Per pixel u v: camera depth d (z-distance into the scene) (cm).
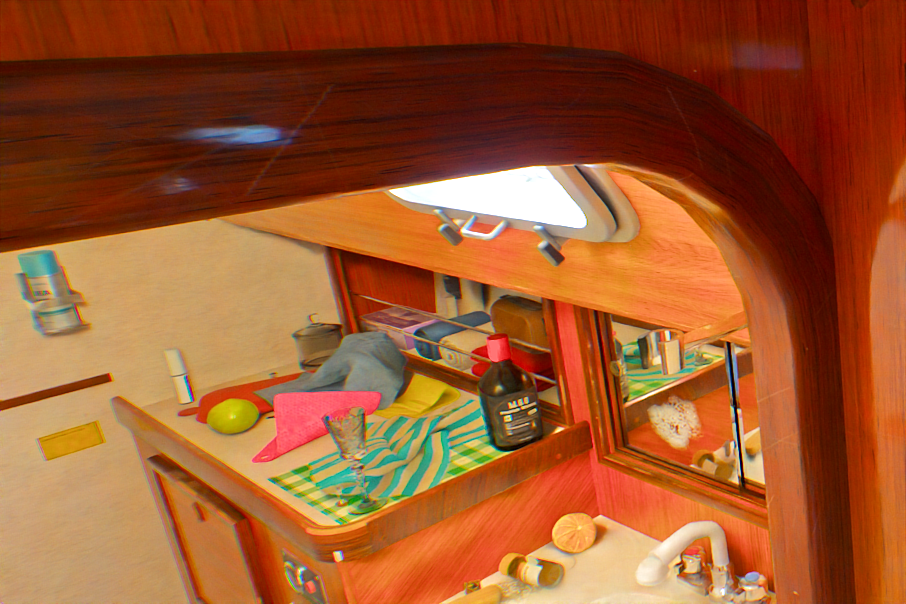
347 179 24.2
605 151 31.0
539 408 155.3
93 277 170.3
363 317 208.0
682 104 33.6
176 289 181.4
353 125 24.1
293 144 23.0
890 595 47.3
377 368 175.7
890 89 38.3
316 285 203.2
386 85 24.7
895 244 40.5
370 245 140.9
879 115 39.0
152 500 183.2
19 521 166.4
